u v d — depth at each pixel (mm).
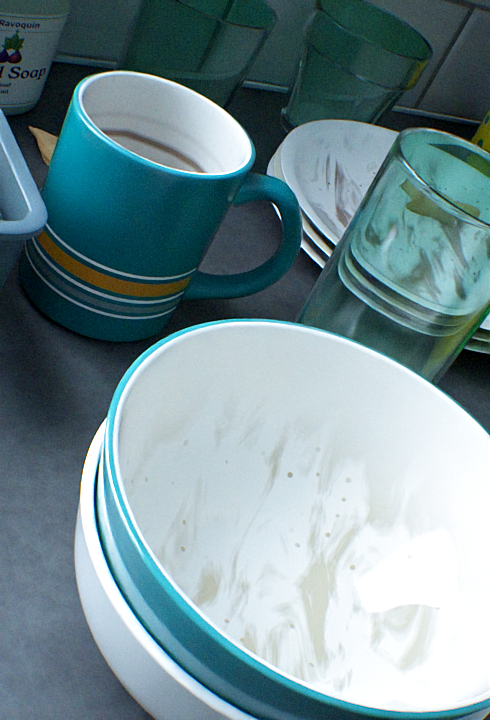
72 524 360
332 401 359
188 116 441
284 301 518
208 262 516
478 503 342
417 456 357
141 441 320
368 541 355
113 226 394
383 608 339
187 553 329
